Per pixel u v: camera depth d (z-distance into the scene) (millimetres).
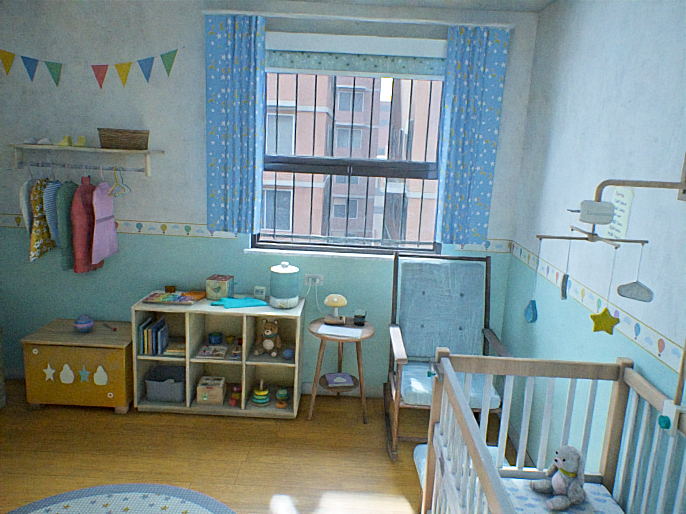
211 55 3074
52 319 3549
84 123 3290
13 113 3286
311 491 2628
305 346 3556
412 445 3068
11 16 3175
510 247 3398
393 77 3147
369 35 3159
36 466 2723
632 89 2023
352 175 3379
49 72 3234
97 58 3213
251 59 3040
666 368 1723
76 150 3087
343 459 2901
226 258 3445
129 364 3252
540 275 2864
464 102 3061
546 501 1783
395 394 2755
